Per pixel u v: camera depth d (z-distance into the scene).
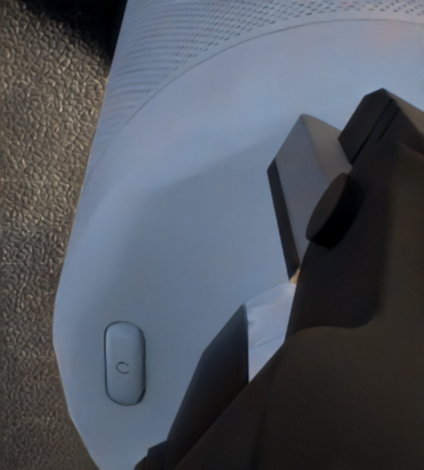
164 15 0.199
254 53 0.158
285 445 0.050
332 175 0.093
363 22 0.160
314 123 0.114
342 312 0.065
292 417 0.052
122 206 0.152
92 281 0.158
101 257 0.156
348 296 0.066
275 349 0.115
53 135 0.332
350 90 0.141
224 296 0.155
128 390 0.165
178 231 0.151
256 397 0.053
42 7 0.312
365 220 0.071
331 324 0.066
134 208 0.151
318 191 0.091
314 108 0.139
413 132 0.090
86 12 0.313
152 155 0.149
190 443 0.118
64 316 0.163
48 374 0.374
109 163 0.163
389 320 0.060
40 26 0.315
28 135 0.332
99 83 0.323
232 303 0.155
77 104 0.327
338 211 0.073
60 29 0.315
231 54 0.161
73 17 0.313
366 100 0.110
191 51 0.171
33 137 0.332
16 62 0.320
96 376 0.166
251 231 0.149
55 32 0.316
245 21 0.171
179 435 0.123
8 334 0.366
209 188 0.147
